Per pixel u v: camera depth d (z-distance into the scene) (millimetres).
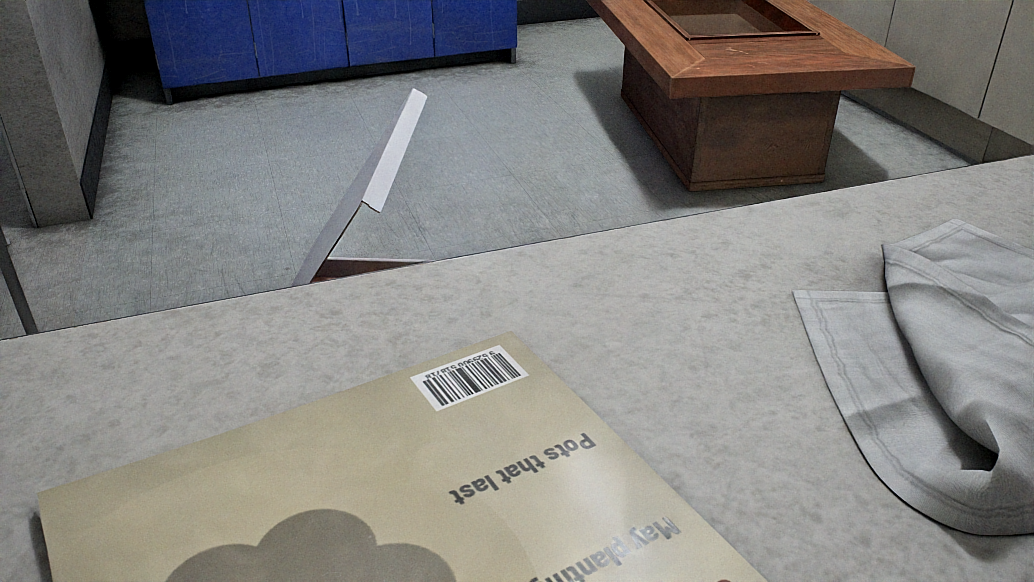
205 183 2218
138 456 340
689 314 423
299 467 329
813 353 396
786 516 313
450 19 2841
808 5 2389
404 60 2934
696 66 1936
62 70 2035
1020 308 388
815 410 362
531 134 2477
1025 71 2019
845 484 326
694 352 397
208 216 2064
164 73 2625
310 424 350
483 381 373
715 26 2338
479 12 2861
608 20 2367
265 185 2205
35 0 1863
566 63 3016
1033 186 544
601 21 3465
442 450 337
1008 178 554
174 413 362
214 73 2677
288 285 1802
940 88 2285
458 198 2136
